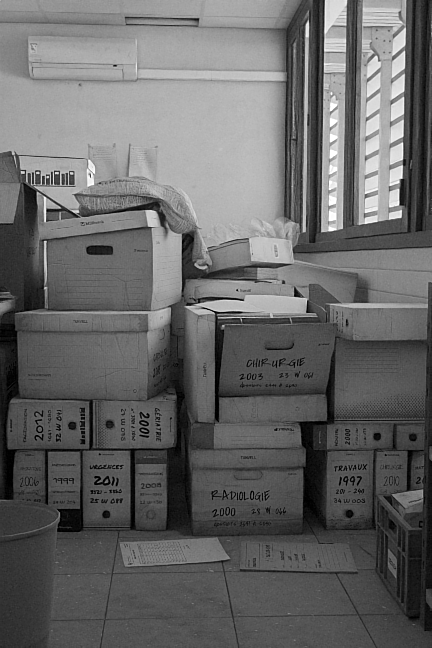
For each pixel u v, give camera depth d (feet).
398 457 8.992
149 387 8.882
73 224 9.007
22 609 5.812
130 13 21.723
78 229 9.006
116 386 8.854
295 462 8.795
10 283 10.114
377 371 8.990
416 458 9.041
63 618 6.776
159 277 9.282
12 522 6.487
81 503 8.977
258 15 21.818
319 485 9.336
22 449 8.930
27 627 5.861
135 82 22.949
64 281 9.099
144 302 9.011
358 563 8.051
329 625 6.683
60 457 8.848
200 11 21.502
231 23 22.579
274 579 7.635
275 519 8.847
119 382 8.844
